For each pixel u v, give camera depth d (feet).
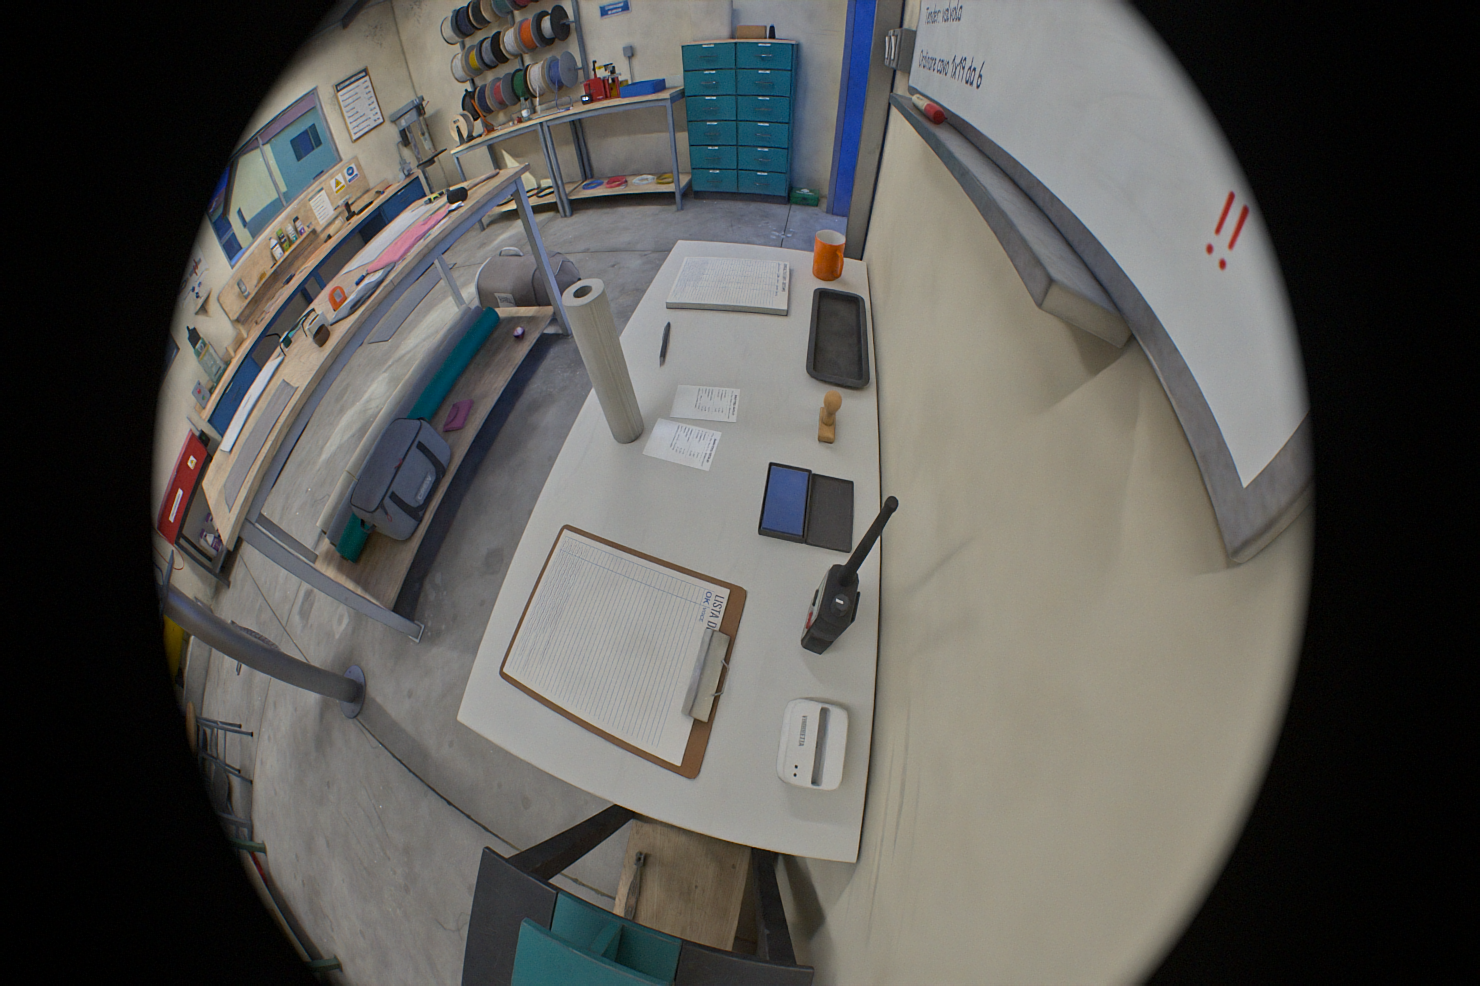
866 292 2.684
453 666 3.680
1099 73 0.229
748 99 7.094
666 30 6.477
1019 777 0.486
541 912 0.930
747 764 1.262
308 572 2.216
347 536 3.554
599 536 1.721
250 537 1.526
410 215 3.973
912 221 1.622
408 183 7.749
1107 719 0.332
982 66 0.619
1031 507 0.628
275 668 2.066
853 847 1.093
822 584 1.248
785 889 2.065
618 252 8.123
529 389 5.865
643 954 0.885
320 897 1.706
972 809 0.591
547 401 5.690
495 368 5.393
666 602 1.559
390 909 2.077
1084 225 0.384
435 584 4.180
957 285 1.074
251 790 1.991
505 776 3.142
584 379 5.892
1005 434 0.756
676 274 2.847
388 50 4.844
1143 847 0.185
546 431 5.373
